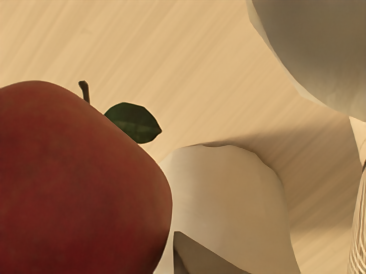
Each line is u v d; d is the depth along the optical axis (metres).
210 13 0.265
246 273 0.117
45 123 0.135
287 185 0.325
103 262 0.133
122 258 0.136
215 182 0.283
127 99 0.294
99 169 0.134
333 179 0.322
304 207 0.335
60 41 0.275
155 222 0.144
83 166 0.133
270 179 0.305
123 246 0.136
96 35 0.273
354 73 0.196
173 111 0.297
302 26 0.186
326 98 0.202
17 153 0.130
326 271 0.369
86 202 0.131
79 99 0.145
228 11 0.264
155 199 0.145
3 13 0.266
